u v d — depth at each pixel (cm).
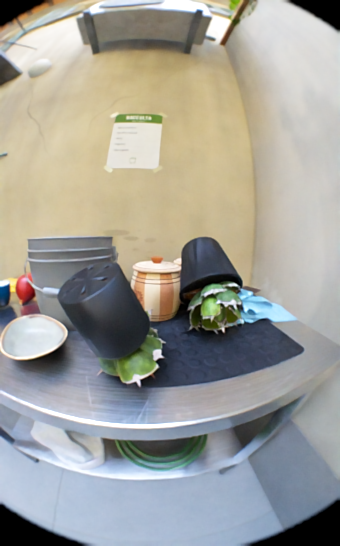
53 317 24.3
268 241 58.2
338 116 13.9
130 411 12.1
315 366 14.8
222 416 11.4
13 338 17.1
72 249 23.2
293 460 15.7
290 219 45.2
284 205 47.3
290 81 21.6
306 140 29.5
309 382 12.9
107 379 16.2
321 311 31.8
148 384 15.9
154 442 40.1
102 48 35.4
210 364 19.5
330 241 29.7
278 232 52.0
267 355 19.8
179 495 20.6
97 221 59.0
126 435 10.3
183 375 17.6
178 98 52.2
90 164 54.5
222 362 19.7
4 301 27.9
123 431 10.2
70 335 24.2
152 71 46.5
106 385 15.2
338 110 12.7
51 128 47.6
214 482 26.2
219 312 22.4
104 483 23.3
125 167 56.5
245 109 55.4
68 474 21.8
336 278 27.7
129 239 61.7
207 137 57.6
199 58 45.4
